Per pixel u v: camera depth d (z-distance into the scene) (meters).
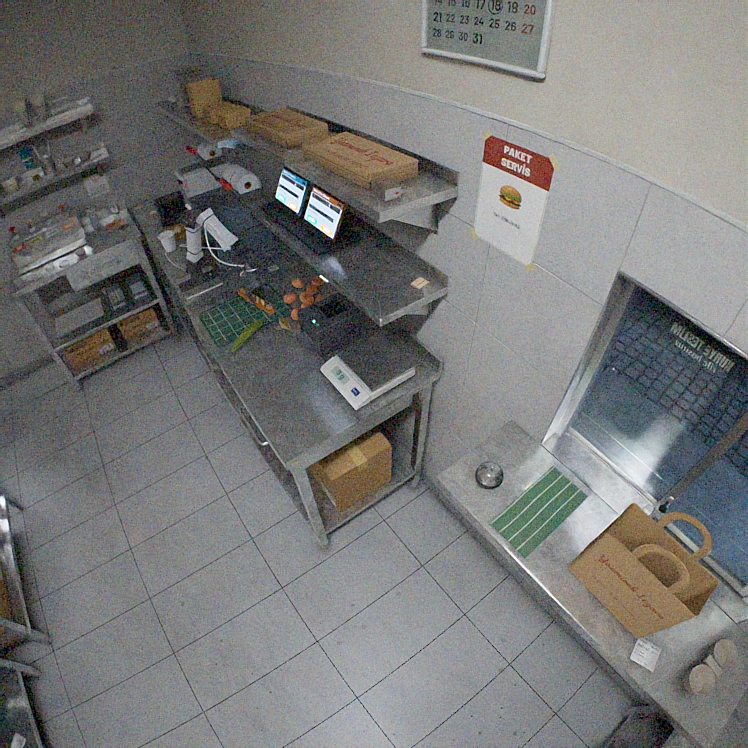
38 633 1.483
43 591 1.719
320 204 1.453
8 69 1.623
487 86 0.846
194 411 2.552
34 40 1.622
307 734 1.409
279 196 1.643
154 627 1.675
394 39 0.978
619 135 0.672
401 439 2.226
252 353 1.632
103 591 1.765
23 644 1.517
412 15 0.888
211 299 1.868
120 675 1.502
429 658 1.635
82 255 2.189
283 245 2.167
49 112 1.913
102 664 1.524
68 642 1.567
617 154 0.695
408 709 1.487
